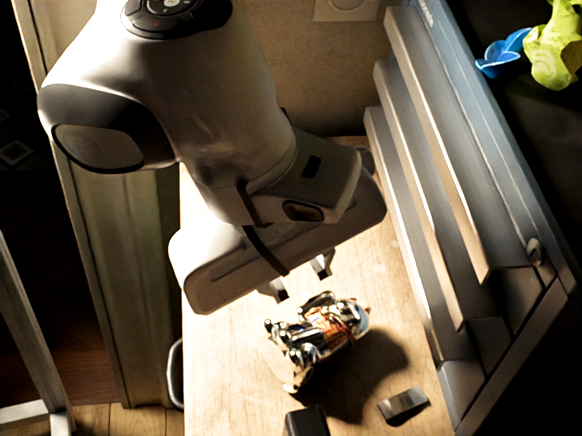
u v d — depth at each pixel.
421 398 0.702
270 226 0.561
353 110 0.980
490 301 0.571
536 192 0.500
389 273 0.814
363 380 0.716
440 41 0.673
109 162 0.483
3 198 1.986
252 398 0.693
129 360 1.426
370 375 0.721
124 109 0.444
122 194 1.031
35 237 1.900
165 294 1.234
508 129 0.547
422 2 0.719
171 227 1.131
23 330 1.185
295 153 0.506
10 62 2.400
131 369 1.457
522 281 0.523
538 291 0.498
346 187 0.493
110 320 1.289
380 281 0.805
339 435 0.674
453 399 0.680
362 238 0.847
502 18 0.677
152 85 0.428
